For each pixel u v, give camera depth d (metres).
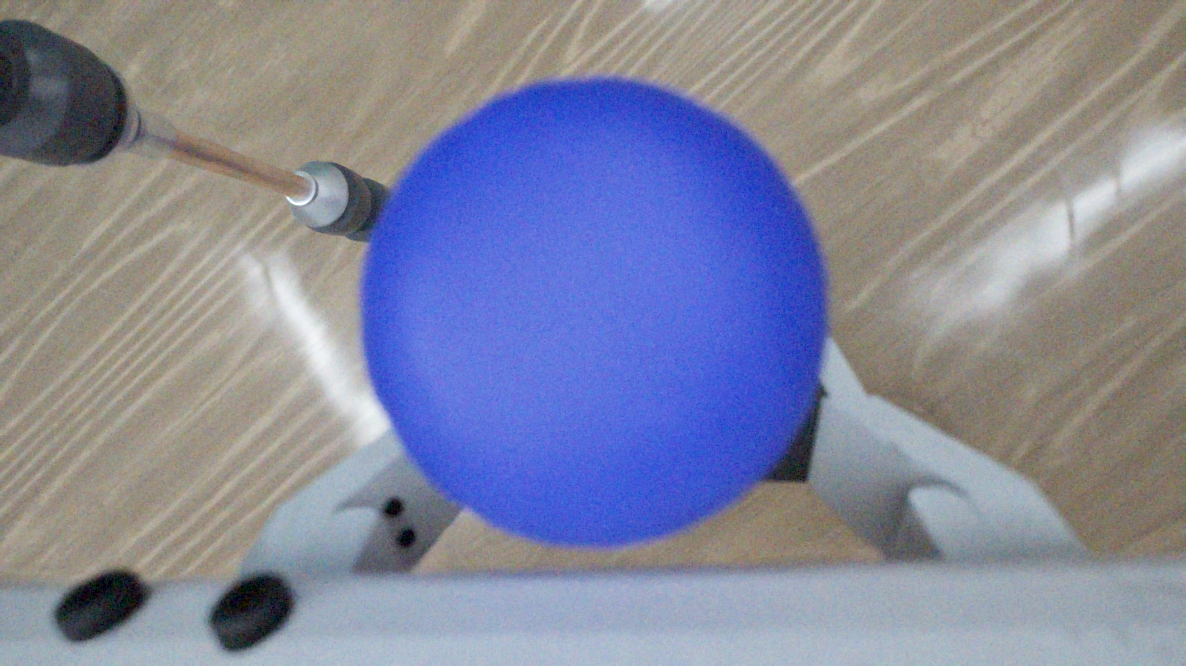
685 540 0.294
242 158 0.192
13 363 0.354
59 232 0.349
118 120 0.142
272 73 0.327
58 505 0.350
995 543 0.053
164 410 0.339
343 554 0.059
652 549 0.297
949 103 0.275
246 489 0.331
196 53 0.334
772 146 0.287
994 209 0.272
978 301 0.273
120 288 0.342
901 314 0.278
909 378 0.278
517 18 0.306
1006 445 0.272
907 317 0.278
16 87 0.122
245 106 0.330
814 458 0.080
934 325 0.276
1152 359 0.262
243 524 0.331
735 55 0.289
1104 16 0.265
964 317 0.274
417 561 0.080
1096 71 0.265
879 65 0.279
